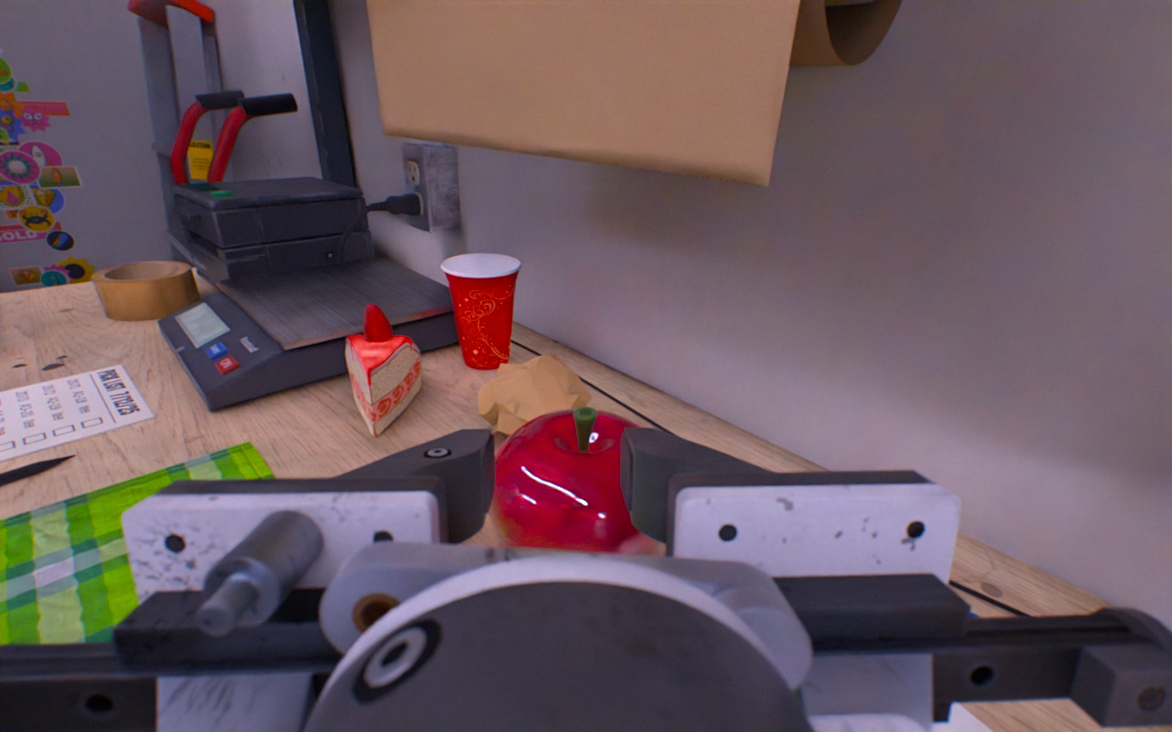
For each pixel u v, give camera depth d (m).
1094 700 0.075
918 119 0.337
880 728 0.060
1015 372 0.337
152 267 0.716
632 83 0.260
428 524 0.078
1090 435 0.319
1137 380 0.298
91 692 0.071
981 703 0.270
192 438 0.446
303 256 0.759
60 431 0.445
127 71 1.563
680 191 0.478
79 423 0.456
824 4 0.232
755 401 0.483
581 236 0.585
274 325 0.525
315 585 0.080
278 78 1.093
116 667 0.072
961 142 0.325
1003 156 0.312
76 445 0.431
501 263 0.583
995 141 0.313
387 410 0.467
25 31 1.409
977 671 0.080
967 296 0.344
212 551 0.078
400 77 0.409
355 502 0.078
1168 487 0.301
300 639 0.073
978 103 0.314
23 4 1.391
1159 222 0.275
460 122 0.370
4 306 0.688
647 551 0.257
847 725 0.061
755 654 0.053
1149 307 0.287
